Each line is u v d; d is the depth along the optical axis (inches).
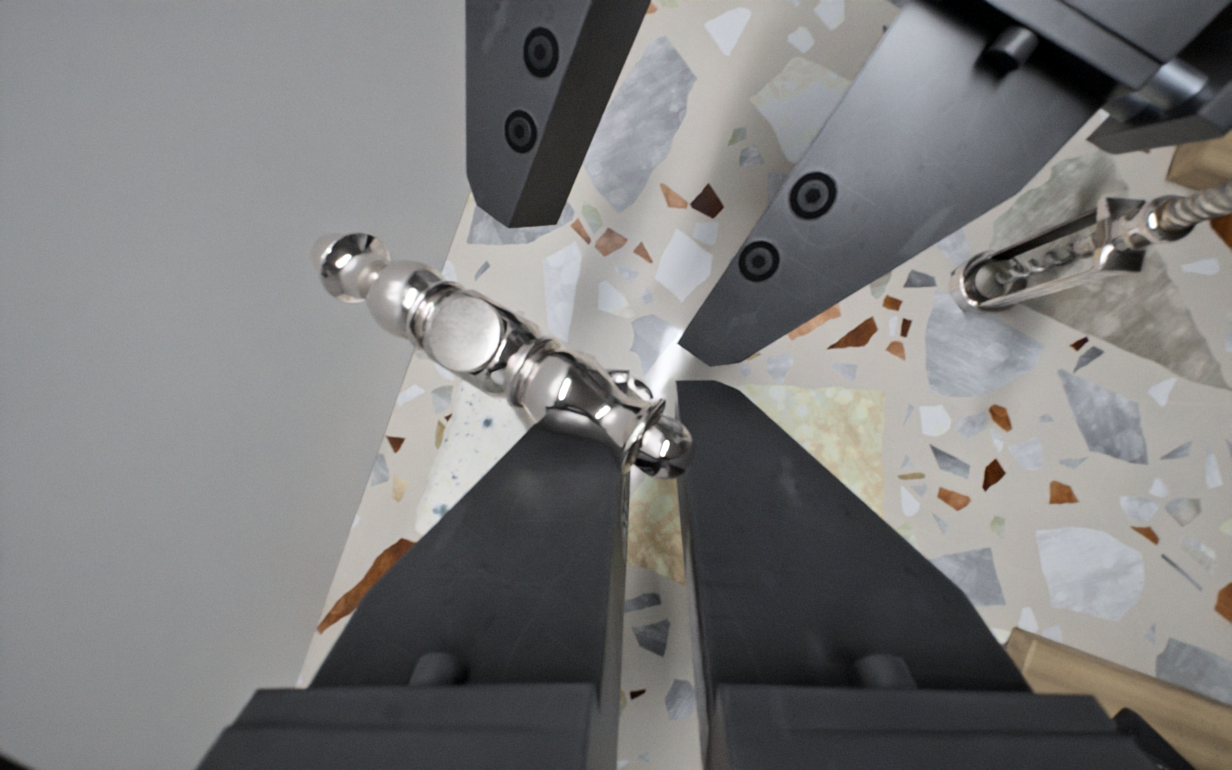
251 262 6.67
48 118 4.27
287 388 8.10
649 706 11.12
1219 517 10.54
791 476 2.90
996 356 10.90
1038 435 10.80
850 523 2.53
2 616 5.22
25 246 4.41
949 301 10.99
